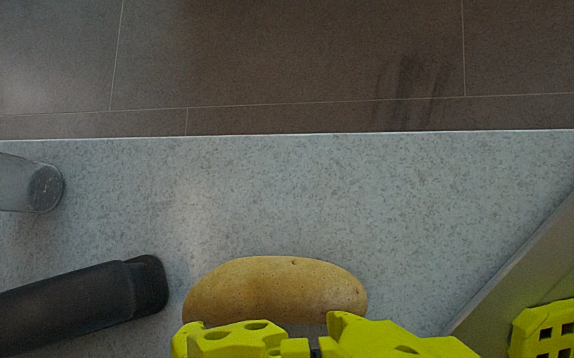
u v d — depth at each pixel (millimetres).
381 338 75
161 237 236
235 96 1244
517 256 179
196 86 1287
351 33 1180
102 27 1431
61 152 266
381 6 1171
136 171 248
